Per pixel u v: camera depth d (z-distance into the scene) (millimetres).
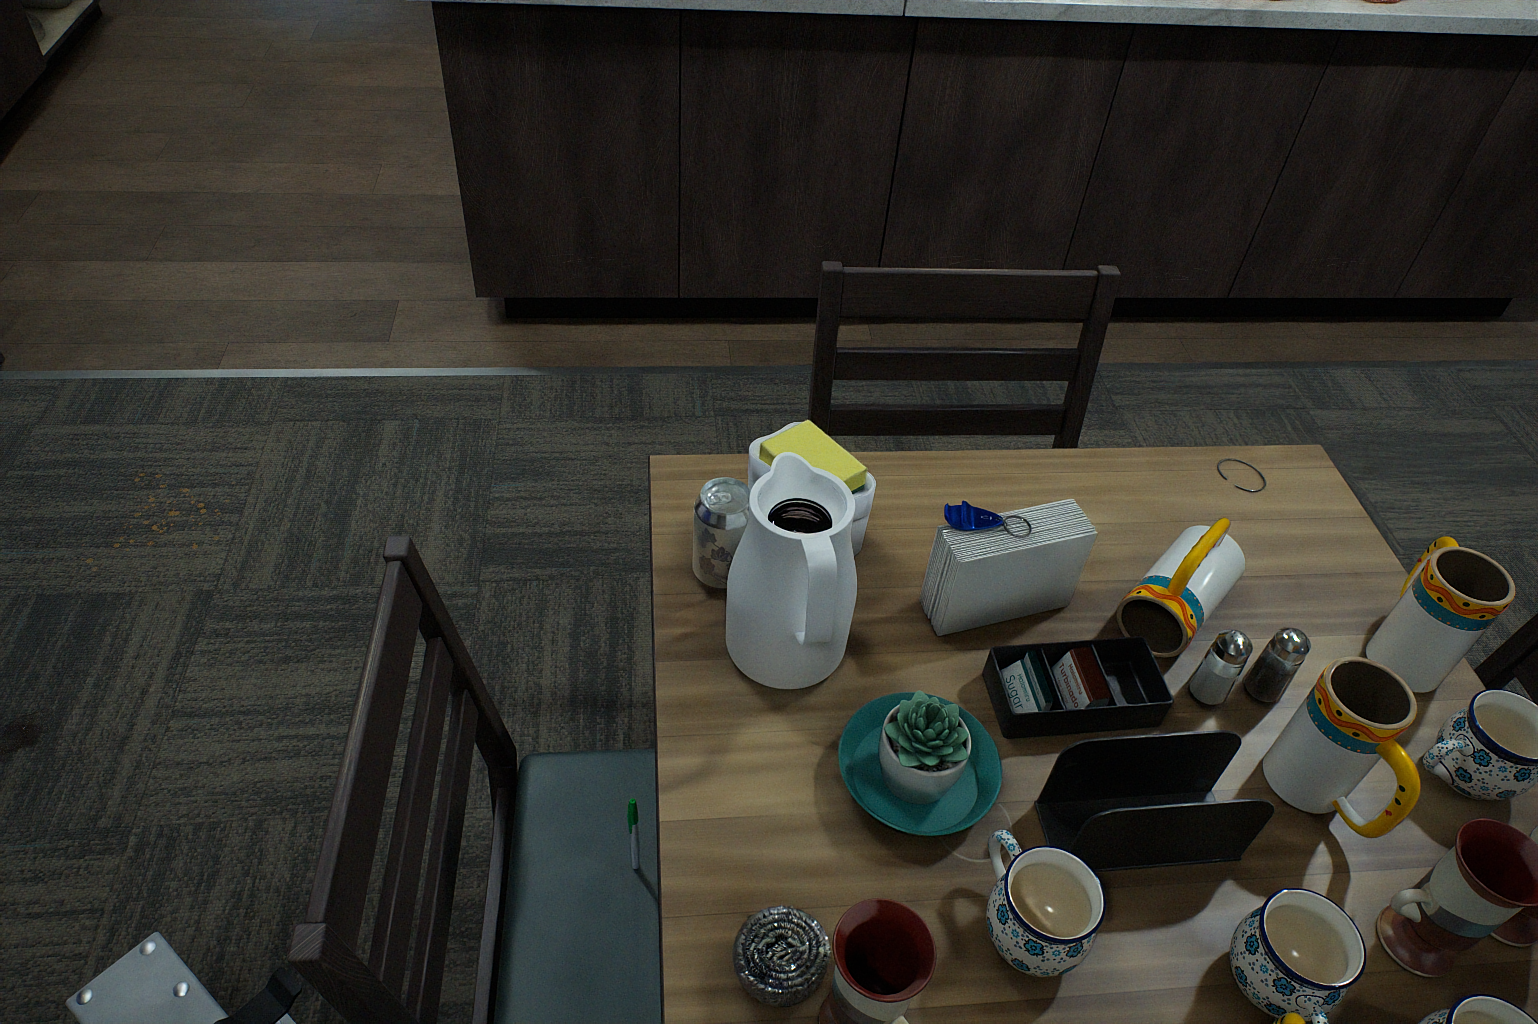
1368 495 2517
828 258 2677
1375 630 1221
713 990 891
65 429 2379
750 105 2379
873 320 2882
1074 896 931
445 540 2224
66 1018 1534
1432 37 2424
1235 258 2799
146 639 2001
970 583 1115
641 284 2677
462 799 1152
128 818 1751
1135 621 1188
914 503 1316
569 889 1232
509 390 2576
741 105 2377
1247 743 1100
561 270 2627
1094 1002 905
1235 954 898
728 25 2252
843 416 1615
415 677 1981
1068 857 902
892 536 1274
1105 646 1133
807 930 886
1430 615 1096
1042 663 1115
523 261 2599
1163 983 920
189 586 2095
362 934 1645
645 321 2809
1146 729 1104
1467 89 2524
